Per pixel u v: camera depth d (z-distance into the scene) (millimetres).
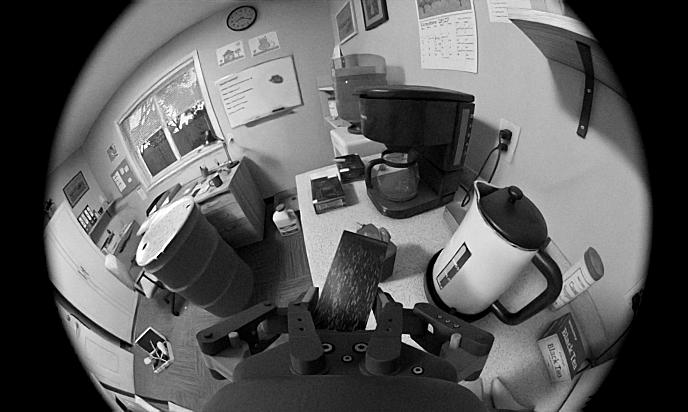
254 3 593
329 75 1275
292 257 1515
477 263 182
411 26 397
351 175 619
